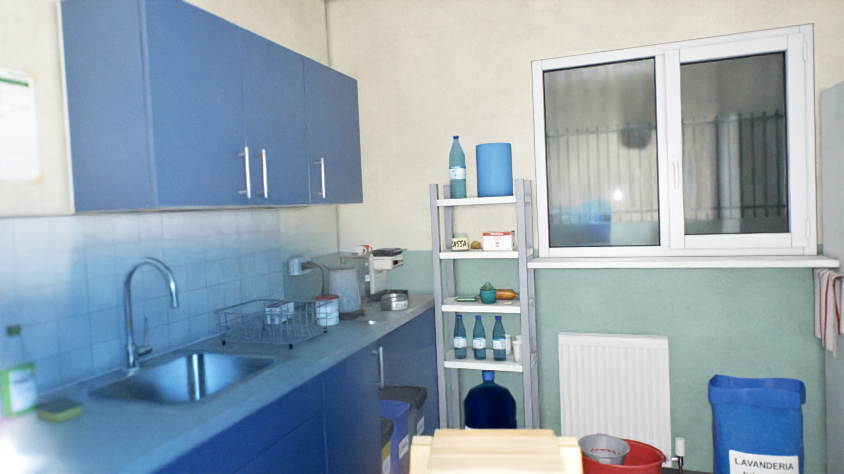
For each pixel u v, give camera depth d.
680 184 2.486
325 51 3.054
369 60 3.003
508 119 2.756
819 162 2.312
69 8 1.559
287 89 2.102
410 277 2.984
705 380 2.506
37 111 1.515
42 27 1.535
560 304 2.714
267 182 1.963
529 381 2.514
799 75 2.308
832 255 2.213
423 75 2.900
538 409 2.731
